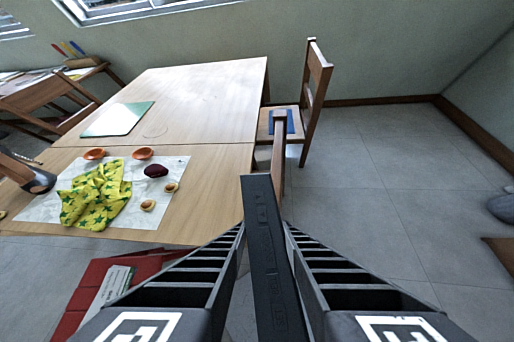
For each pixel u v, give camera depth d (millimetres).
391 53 1195
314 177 1179
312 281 62
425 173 1094
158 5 1095
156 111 700
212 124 587
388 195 1028
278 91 1568
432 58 1210
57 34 1217
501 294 695
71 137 648
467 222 881
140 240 346
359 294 58
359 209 995
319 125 1538
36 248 1089
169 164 482
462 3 930
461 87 1304
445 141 1242
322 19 1037
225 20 1073
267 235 125
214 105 672
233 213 359
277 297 105
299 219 1000
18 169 480
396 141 1301
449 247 820
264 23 1075
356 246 872
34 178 456
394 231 896
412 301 53
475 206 927
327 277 68
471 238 833
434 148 1213
